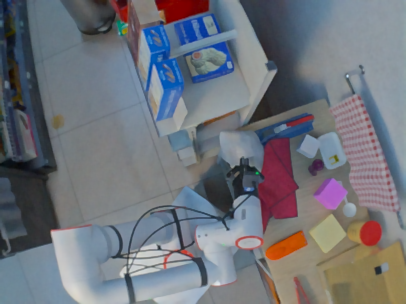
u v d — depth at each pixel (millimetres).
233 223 909
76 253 766
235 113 1290
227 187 2025
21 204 1555
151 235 919
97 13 1950
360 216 1137
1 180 1329
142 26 769
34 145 1843
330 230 1101
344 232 1100
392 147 865
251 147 1102
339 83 1057
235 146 1116
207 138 1275
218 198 2016
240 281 1943
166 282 842
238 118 1287
